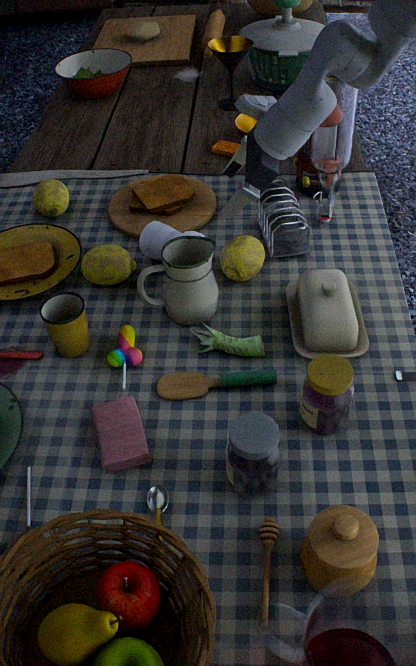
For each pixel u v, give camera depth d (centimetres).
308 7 205.2
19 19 459.1
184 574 68.2
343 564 64.7
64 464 86.9
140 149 148.7
